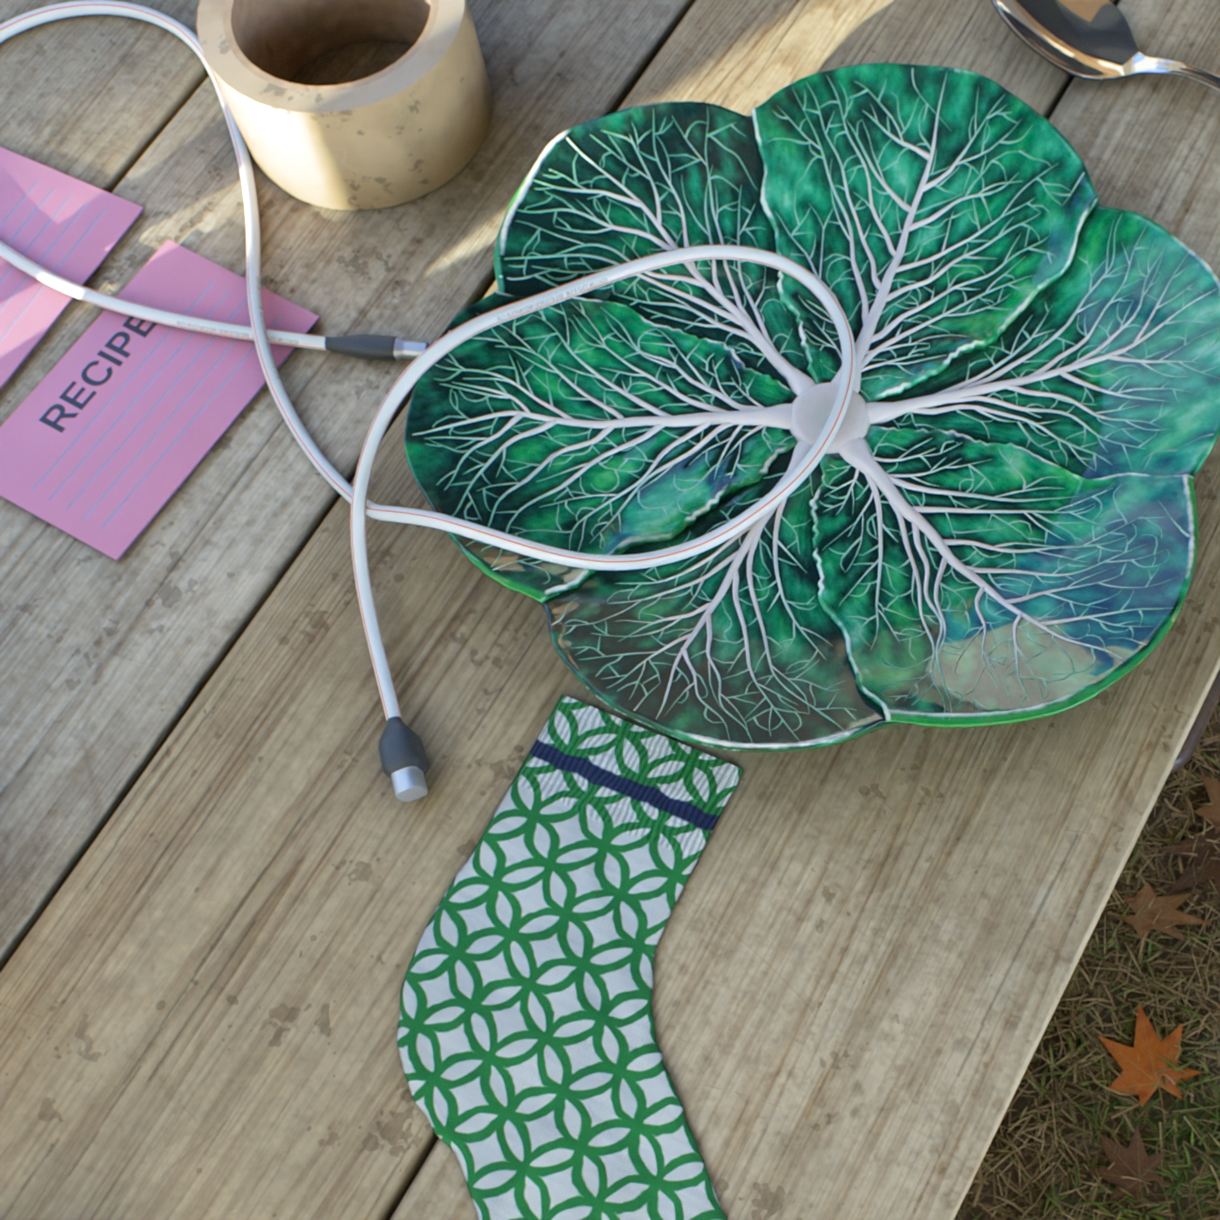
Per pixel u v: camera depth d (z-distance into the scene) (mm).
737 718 503
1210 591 553
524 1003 502
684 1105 493
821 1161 487
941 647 525
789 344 574
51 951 512
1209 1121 1251
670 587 539
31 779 532
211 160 620
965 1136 490
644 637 523
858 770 531
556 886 516
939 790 528
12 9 646
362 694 542
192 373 583
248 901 517
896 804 527
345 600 554
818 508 548
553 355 565
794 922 513
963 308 577
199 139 623
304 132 574
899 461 556
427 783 531
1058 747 533
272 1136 492
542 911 513
